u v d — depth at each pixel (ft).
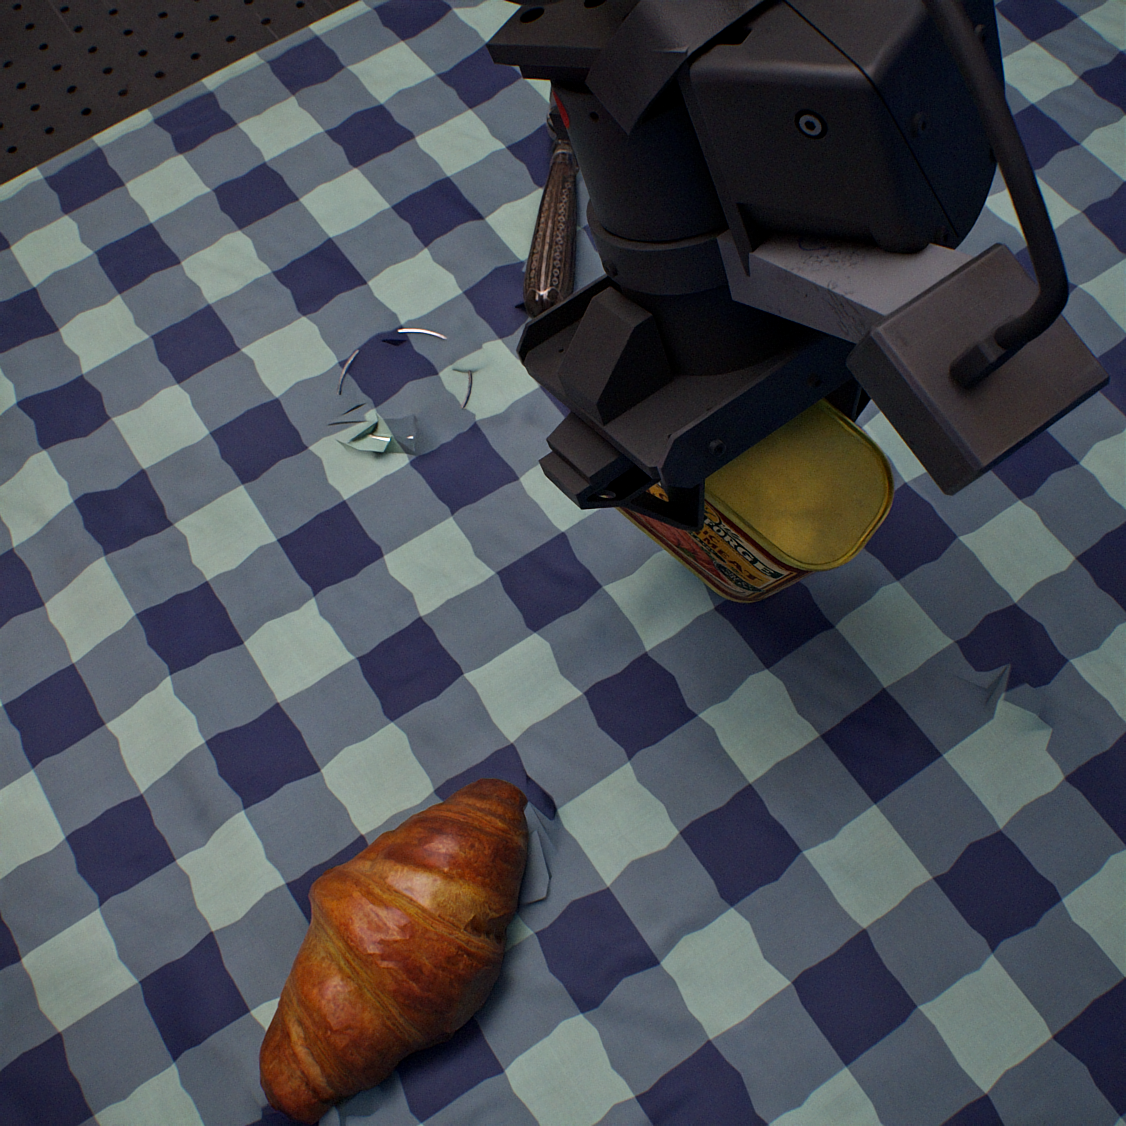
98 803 1.787
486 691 1.812
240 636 1.892
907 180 0.927
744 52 0.921
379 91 2.405
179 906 1.708
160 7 2.579
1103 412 1.963
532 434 2.019
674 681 1.810
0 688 1.881
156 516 2.000
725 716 1.780
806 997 1.599
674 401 1.248
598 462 1.286
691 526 1.409
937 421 0.908
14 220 2.324
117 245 2.273
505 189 2.263
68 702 1.863
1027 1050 1.549
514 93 2.366
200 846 1.745
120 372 2.138
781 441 1.446
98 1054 1.627
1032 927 1.617
